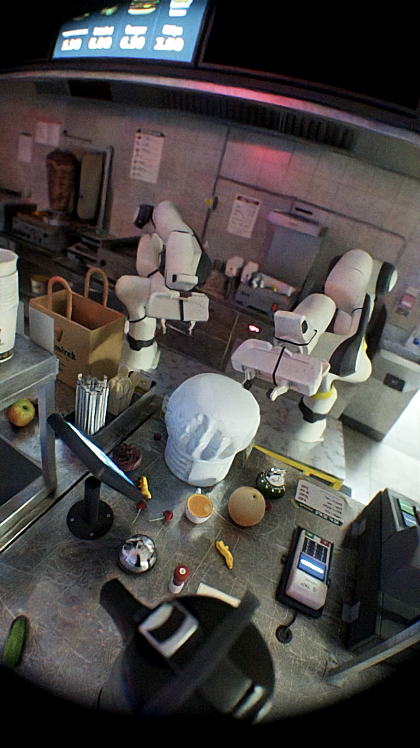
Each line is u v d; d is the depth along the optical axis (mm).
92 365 974
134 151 2707
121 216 3020
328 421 1423
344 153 1960
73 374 1011
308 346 690
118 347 1077
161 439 947
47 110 2901
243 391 816
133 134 2650
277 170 2301
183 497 800
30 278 3328
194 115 2235
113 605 278
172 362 1510
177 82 1465
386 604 564
